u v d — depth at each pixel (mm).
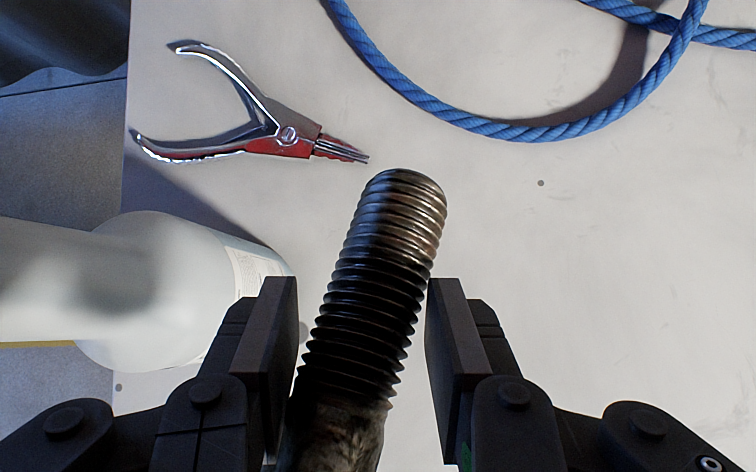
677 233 268
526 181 288
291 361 109
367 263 113
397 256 114
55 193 1221
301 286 300
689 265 264
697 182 271
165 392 303
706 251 264
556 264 277
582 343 267
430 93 308
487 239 286
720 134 273
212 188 322
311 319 296
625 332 264
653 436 67
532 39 302
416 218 119
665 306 263
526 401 73
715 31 274
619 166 280
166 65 346
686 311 261
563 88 294
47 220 1211
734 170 269
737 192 267
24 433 67
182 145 332
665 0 292
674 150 276
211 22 346
